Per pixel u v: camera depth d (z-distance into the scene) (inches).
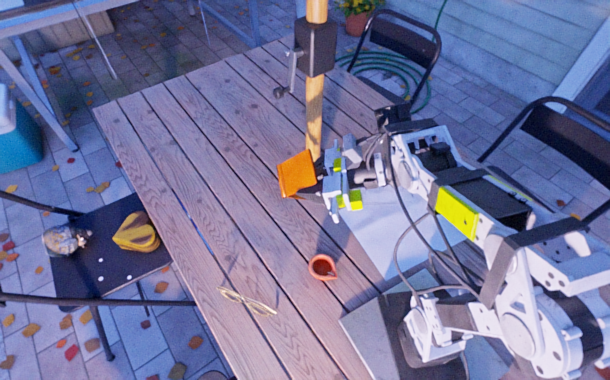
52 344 53.52
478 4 87.82
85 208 69.94
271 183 36.47
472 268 30.15
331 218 33.60
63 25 106.28
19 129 72.45
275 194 35.54
